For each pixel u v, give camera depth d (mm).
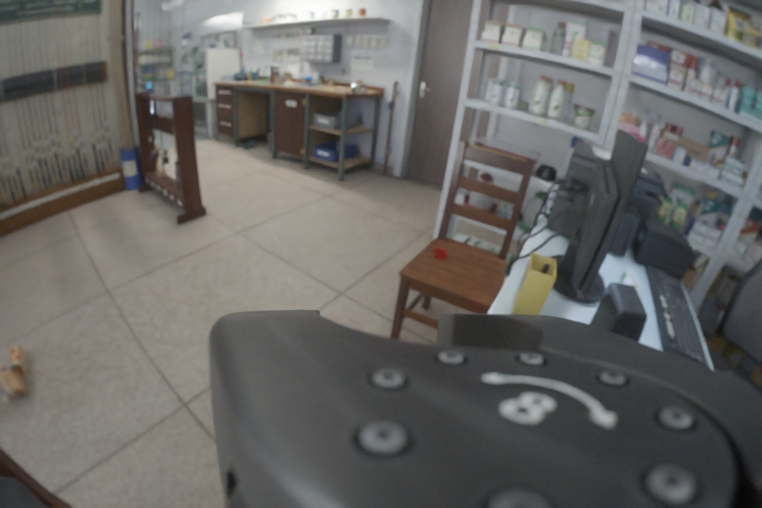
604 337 55
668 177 2129
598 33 2050
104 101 2327
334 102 3609
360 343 50
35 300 1314
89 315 1344
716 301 1262
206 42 4798
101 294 1496
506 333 80
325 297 1782
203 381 1194
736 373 720
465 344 97
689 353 514
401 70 3200
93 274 1623
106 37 2076
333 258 2128
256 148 4285
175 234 2153
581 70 1416
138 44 2263
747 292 734
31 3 1363
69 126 2122
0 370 843
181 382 1164
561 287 718
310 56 3584
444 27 2864
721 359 786
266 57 4201
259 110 4371
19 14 1322
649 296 745
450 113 3200
